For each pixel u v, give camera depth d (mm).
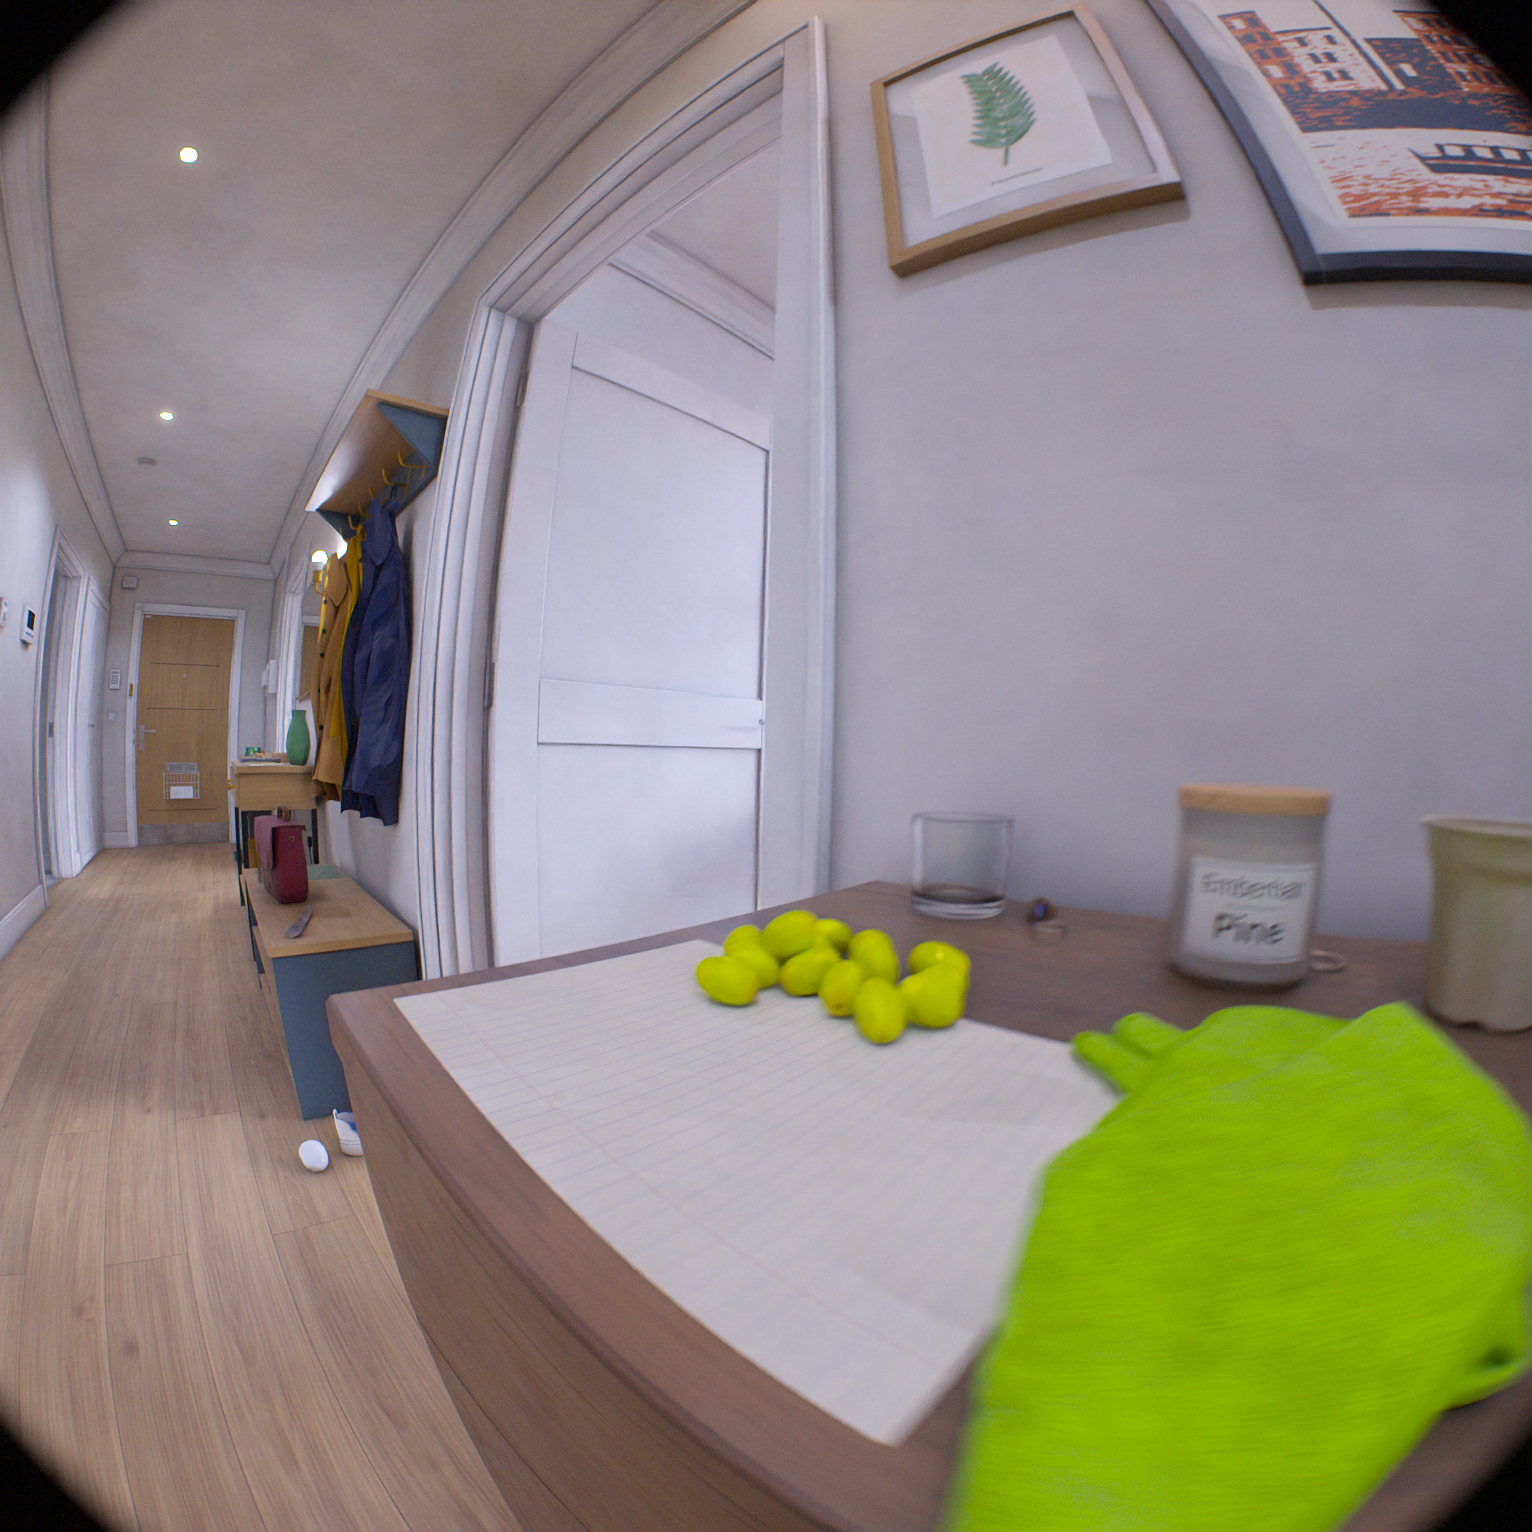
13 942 1413
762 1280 100
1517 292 152
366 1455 378
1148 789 404
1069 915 397
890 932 367
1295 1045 153
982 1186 129
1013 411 457
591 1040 209
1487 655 234
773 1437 62
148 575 3675
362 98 781
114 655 3510
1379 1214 63
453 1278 143
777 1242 112
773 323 2049
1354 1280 53
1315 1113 99
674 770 1741
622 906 1626
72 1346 270
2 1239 341
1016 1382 60
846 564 574
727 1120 163
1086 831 434
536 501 1372
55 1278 359
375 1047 180
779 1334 85
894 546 540
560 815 1486
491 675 1355
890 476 539
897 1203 125
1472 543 233
